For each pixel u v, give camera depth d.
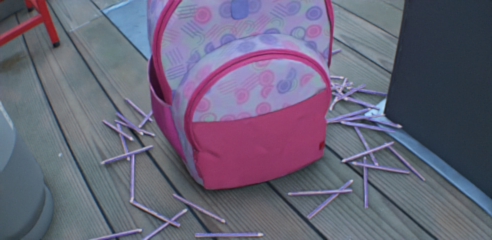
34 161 0.691
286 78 0.587
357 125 0.841
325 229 0.685
